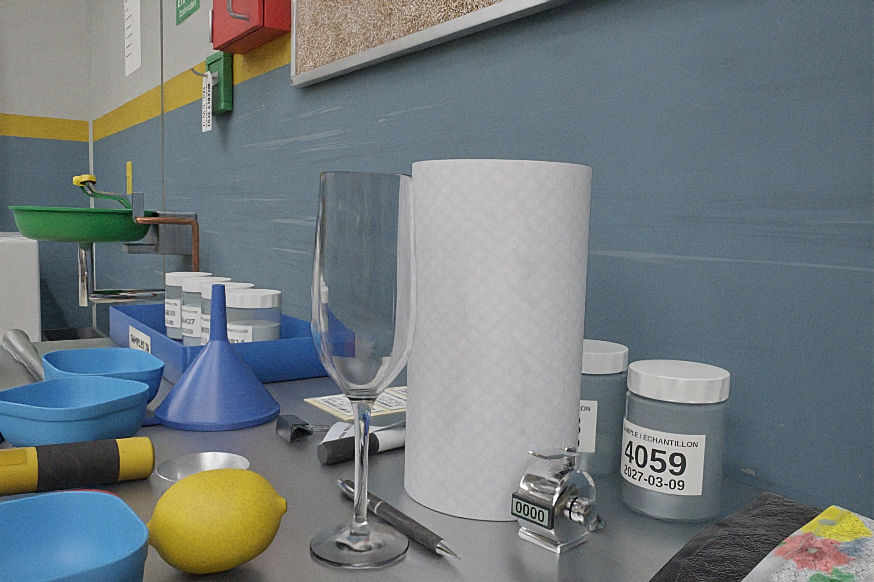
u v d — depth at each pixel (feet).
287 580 1.275
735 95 1.829
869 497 1.596
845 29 1.603
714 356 1.905
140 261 7.375
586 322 2.281
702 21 1.900
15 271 6.996
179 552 1.219
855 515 1.087
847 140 1.608
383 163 3.285
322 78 3.664
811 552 1.004
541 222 1.497
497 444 1.534
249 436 2.089
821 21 1.646
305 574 1.298
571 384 1.602
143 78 6.997
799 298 1.710
